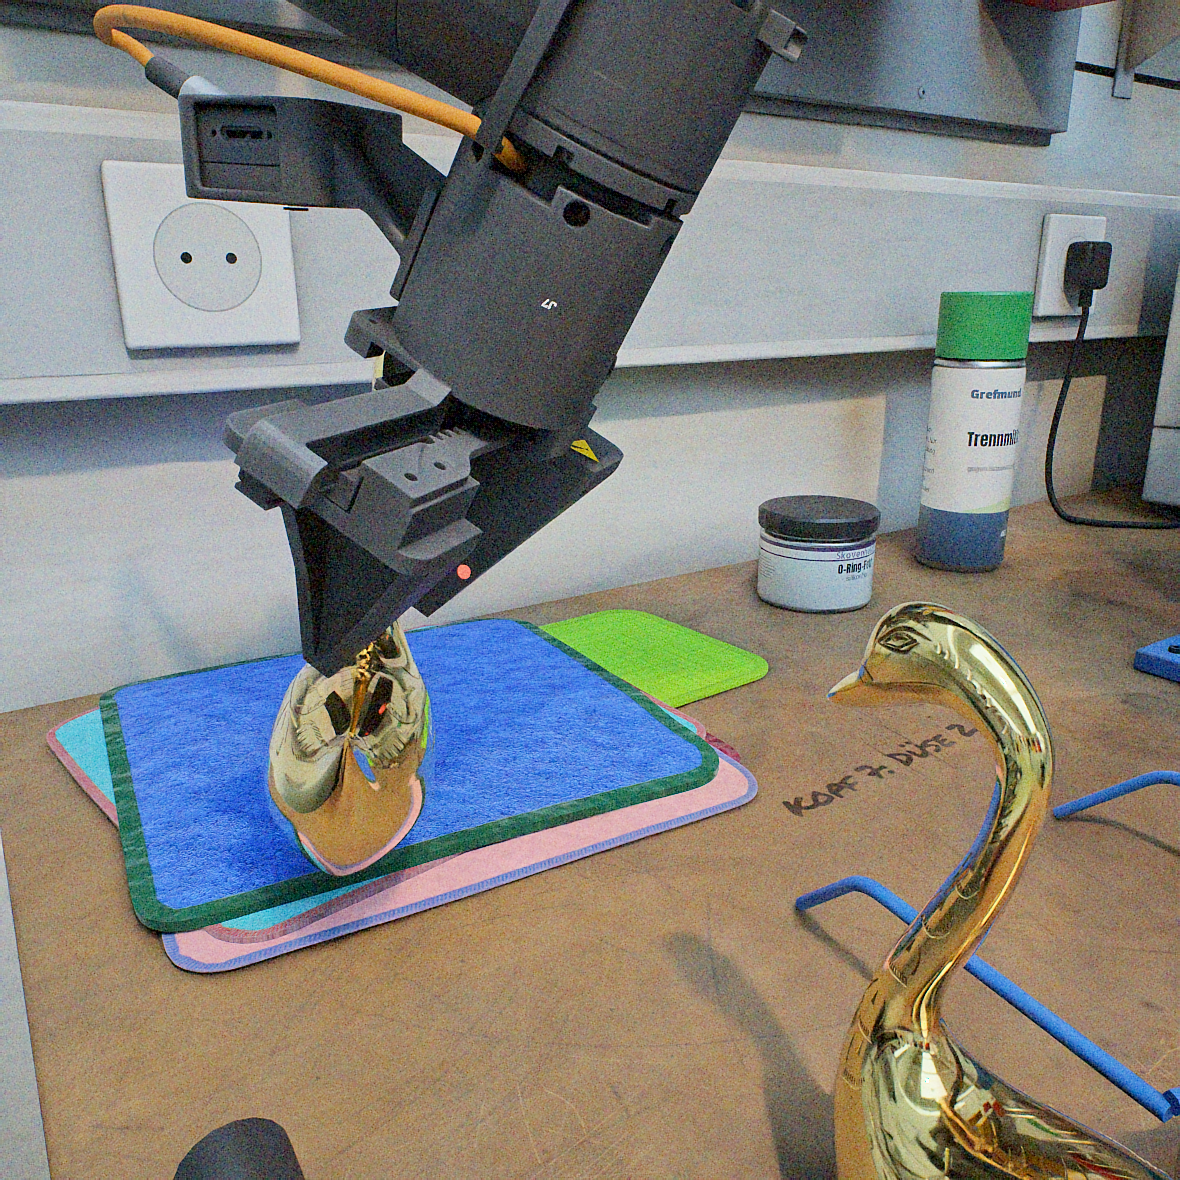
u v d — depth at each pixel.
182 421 0.545
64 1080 0.272
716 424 0.758
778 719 0.495
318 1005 0.300
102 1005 0.300
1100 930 0.332
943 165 0.826
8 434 0.500
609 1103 0.263
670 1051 0.281
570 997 0.302
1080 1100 0.263
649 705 0.482
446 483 0.223
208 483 0.560
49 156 0.437
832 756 0.456
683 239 0.635
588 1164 0.245
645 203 0.219
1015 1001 0.249
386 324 0.251
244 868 0.353
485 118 0.204
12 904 0.352
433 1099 0.265
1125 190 0.977
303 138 0.242
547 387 0.241
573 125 0.207
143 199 0.454
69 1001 0.302
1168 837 0.387
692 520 0.769
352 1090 0.268
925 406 0.889
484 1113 0.260
